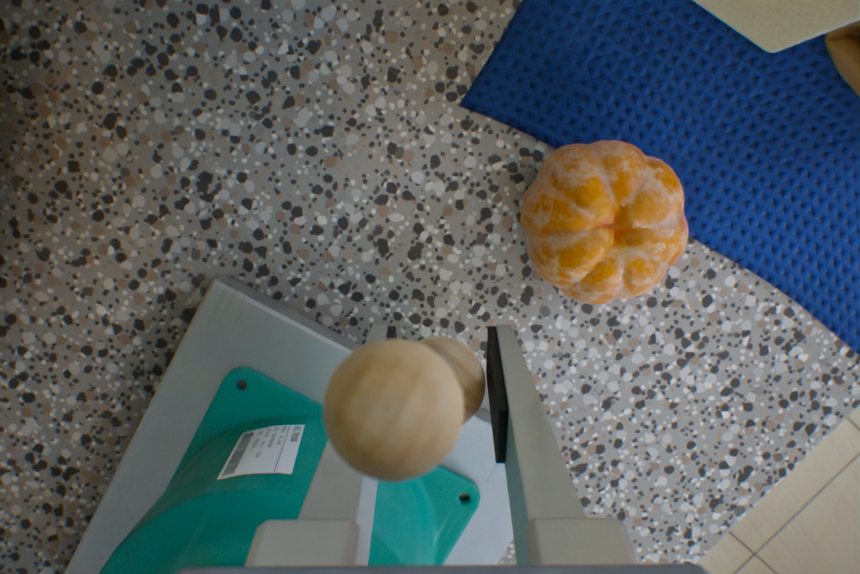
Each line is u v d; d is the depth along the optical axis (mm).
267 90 275
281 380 280
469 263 291
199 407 281
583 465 310
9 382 295
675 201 236
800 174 287
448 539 290
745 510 317
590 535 87
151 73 272
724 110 281
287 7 269
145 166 279
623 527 89
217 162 280
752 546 1300
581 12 272
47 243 284
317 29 271
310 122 278
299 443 246
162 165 279
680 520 317
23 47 269
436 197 285
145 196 281
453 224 288
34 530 308
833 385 307
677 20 274
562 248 237
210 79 274
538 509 95
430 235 288
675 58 277
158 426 282
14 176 278
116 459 303
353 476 101
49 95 273
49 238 283
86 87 273
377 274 291
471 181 284
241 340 276
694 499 315
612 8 272
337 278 290
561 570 69
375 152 281
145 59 271
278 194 283
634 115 280
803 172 287
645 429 308
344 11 270
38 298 288
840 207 290
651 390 304
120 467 285
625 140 282
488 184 285
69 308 289
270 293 291
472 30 273
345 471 102
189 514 209
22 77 271
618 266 237
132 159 278
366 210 285
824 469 1273
